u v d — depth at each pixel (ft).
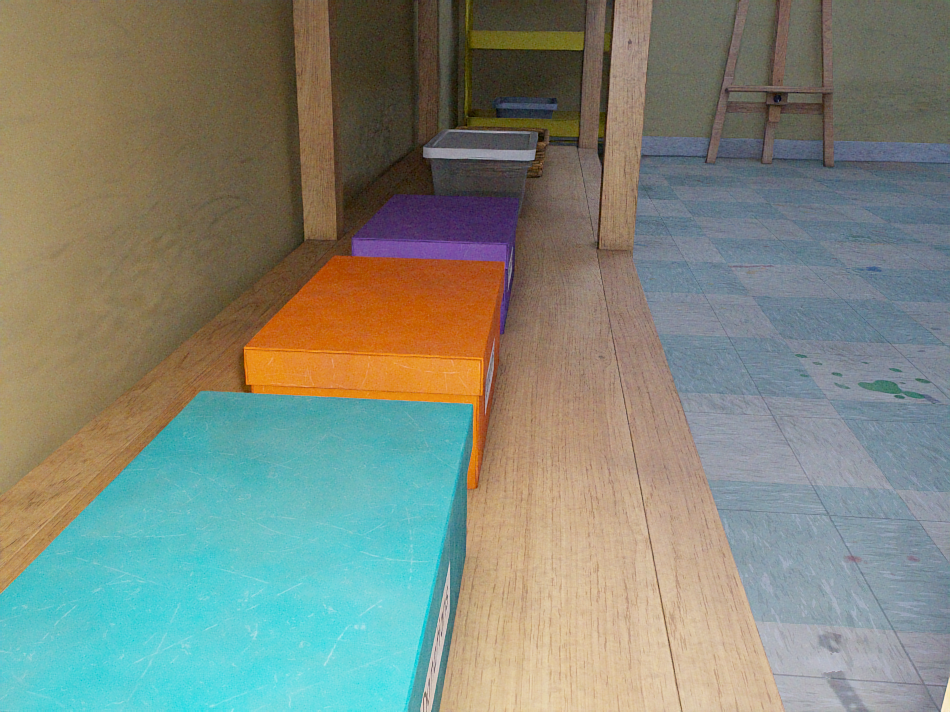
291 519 1.510
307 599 1.299
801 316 6.162
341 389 2.343
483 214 4.029
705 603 1.942
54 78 2.664
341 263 3.153
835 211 9.857
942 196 10.891
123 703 1.095
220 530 1.473
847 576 3.208
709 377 5.043
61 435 2.791
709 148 13.189
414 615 1.268
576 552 2.124
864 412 4.607
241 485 1.619
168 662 1.167
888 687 2.664
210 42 3.857
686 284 6.901
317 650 1.193
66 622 1.241
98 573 1.353
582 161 8.511
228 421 1.880
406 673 1.154
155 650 1.189
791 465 4.028
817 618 2.974
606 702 1.650
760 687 1.695
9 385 2.506
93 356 2.969
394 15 8.216
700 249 8.025
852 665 2.755
